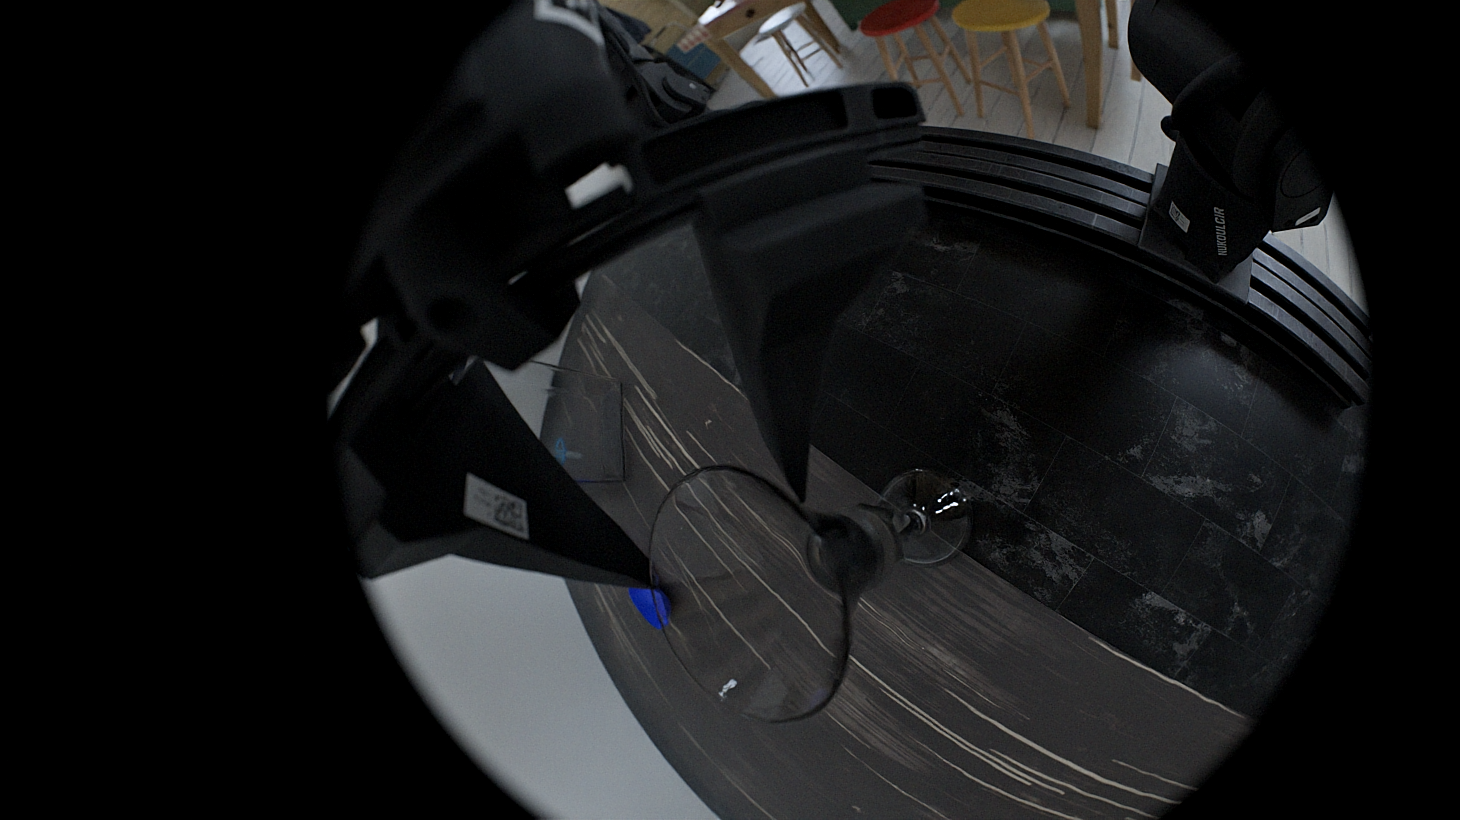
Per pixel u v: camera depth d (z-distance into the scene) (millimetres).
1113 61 734
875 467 229
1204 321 137
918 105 58
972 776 148
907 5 702
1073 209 158
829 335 64
